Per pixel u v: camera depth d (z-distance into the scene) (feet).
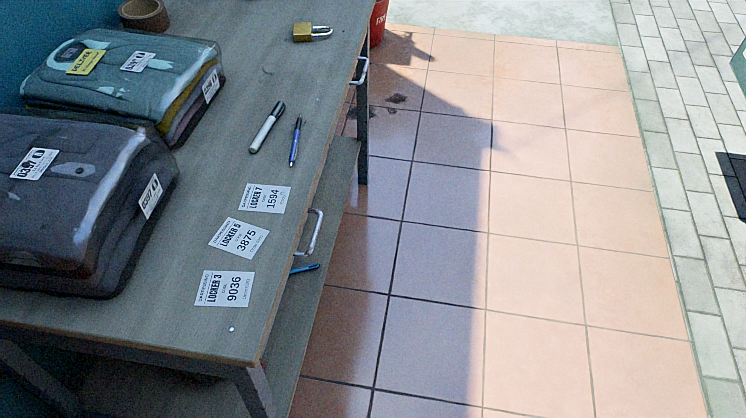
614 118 7.136
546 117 7.133
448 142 6.789
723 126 7.054
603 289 5.383
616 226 5.920
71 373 4.024
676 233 5.865
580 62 7.977
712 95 7.488
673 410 4.593
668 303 5.285
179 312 2.357
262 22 3.934
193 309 2.368
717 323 5.146
